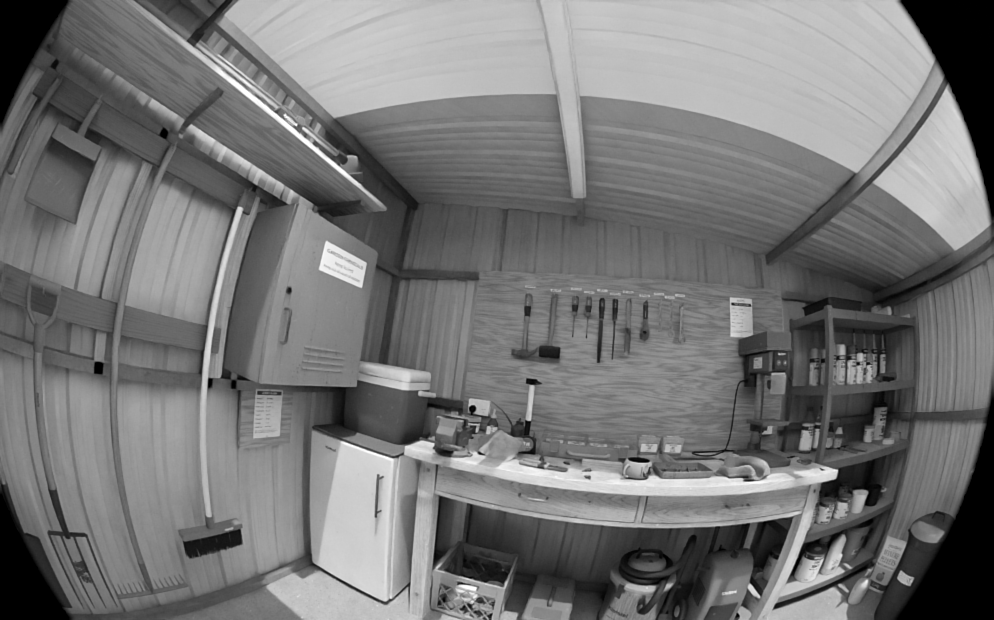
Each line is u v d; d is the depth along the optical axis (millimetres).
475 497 1083
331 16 682
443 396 1829
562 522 1475
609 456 1153
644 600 831
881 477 632
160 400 675
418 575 1058
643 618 806
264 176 1052
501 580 1314
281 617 721
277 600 818
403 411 1362
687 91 716
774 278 1362
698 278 1529
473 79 958
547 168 1422
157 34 257
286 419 1203
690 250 1564
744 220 1218
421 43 813
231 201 878
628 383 1494
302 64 915
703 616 710
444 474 1137
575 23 630
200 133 719
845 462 695
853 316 825
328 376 1125
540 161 1382
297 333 975
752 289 1360
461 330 1876
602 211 1665
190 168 685
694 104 752
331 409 1545
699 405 1352
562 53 656
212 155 805
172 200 681
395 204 2022
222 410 924
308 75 985
